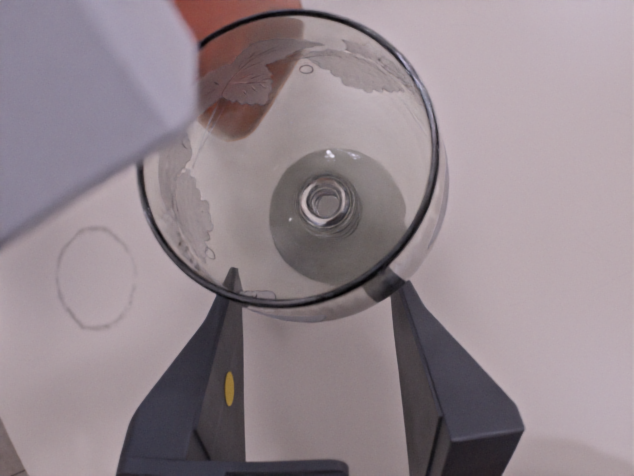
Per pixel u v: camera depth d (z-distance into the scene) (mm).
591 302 233
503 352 238
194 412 117
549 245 238
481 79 247
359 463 244
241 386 165
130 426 114
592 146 237
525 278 238
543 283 237
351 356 248
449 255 244
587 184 236
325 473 103
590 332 232
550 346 234
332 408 248
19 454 273
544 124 241
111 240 270
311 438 248
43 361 273
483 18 248
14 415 275
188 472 102
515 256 240
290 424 250
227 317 152
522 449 233
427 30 252
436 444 120
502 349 238
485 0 249
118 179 271
